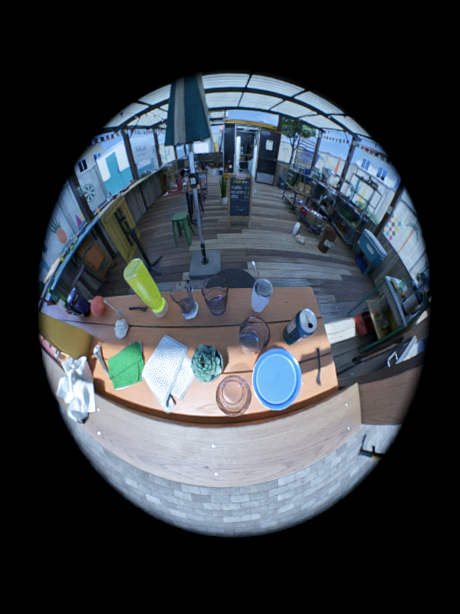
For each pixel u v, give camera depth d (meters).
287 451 0.194
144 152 3.497
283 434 0.218
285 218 2.696
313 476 0.576
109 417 0.184
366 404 0.196
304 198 3.915
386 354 0.620
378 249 1.446
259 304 0.375
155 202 3.275
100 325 0.361
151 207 3.076
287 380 0.286
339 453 0.645
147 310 0.411
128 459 0.139
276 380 0.287
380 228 1.467
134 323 0.383
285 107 1.499
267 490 0.572
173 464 0.168
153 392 0.286
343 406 0.230
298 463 0.173
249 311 0.426
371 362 0.744
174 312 0.413
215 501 0.500
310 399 0.293
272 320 0.414
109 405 0.201
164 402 0.263
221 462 0.185
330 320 1.467
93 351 0.304
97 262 1.381
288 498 0.477
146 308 0.408
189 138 0.532
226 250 1.980
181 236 2.169
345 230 2.727
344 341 1.322
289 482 0.594
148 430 0.200
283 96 0.859
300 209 2.616
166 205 3.019
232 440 0.215
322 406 0.241
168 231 2.277
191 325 0.396
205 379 0.265
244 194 1.897
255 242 2.114
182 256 1.902
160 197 3.495
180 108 0.317
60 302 0.258
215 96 1.210
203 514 0.381
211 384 0.318
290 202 2.975
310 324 0.318
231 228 2.301
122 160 2.486
